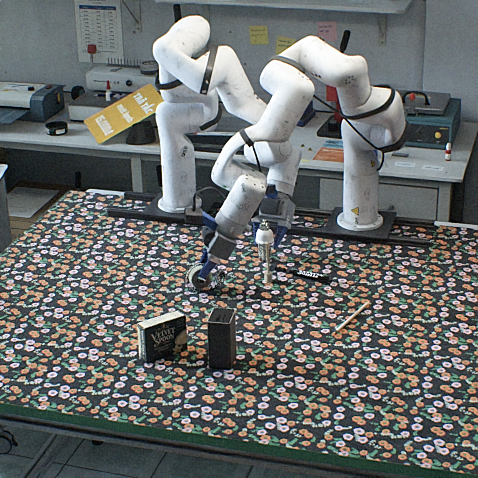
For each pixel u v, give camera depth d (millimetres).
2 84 4423
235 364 2416
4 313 2653
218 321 2355
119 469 3568
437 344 2472
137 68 4436
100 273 2840
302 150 3952
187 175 3097
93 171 4860
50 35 4650
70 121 4314
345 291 2718
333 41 4283
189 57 2735
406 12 4148
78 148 4109
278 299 2688
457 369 2373
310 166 3817
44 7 4605
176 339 2449
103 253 2950
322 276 2752
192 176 3113
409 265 2840
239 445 2162
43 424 2308
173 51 2740
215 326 2354
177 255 2928
